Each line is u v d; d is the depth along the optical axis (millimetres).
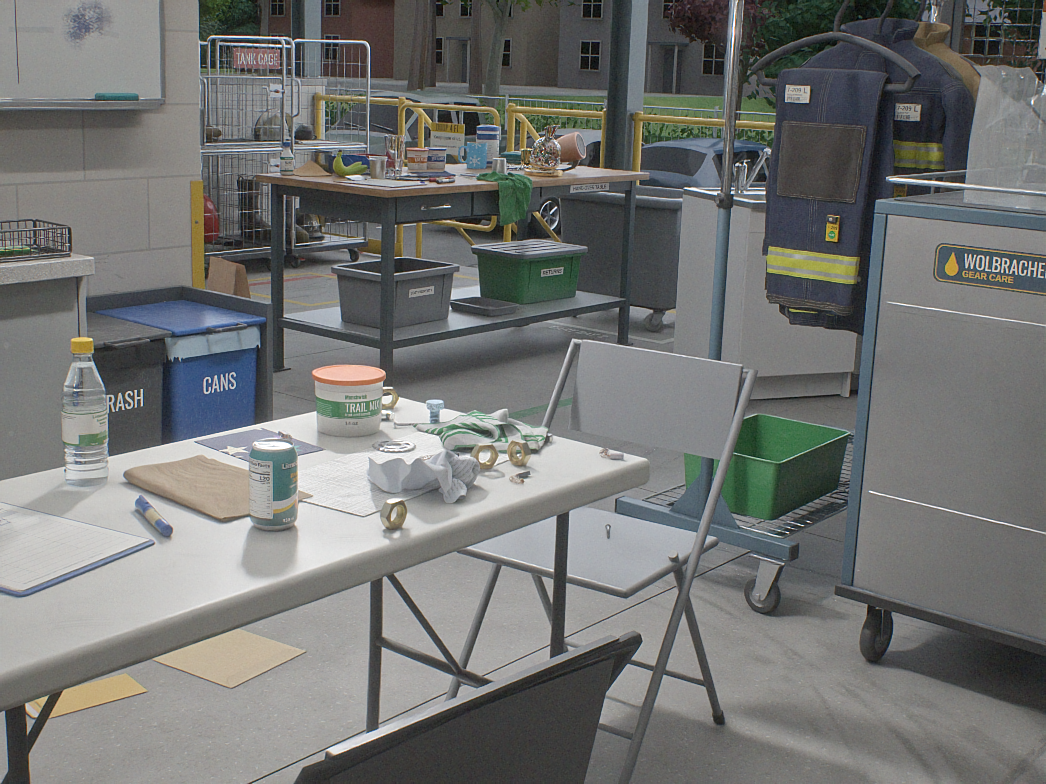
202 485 2027
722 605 3641
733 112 3429
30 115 3587
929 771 2802
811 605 3662
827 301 3875
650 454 5038
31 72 3555
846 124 3762
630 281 6917
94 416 2005
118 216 3845
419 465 2031
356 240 9503
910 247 3033
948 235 2973
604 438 5231
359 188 5557
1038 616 2970
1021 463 2945
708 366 2827
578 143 6572
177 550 1784
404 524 1917
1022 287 2887
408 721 1241
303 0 9930
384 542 1843
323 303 7847
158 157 3912
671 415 2869
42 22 3554
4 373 3016
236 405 3790
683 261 6180
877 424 3148
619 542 2763
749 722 2990
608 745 2867
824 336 5891
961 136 3826
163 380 3649
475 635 2845
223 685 3068
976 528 3032
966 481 3031
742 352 5760
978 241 2933
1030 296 2879
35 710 2909
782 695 3126
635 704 3057
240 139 9333
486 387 5978
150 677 3097
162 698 2999
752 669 3257
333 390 2325
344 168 5919
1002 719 3042
